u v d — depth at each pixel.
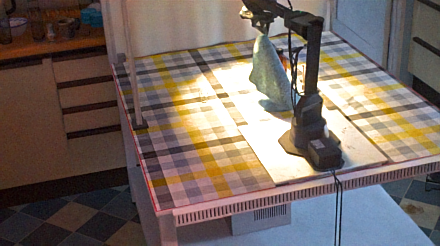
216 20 3.063
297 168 2.024
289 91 2.379
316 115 2.117
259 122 2.345
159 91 2.645
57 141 3.210
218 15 3.059
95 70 3.092
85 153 3.283
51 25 2.944
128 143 3.142
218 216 1.907
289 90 2.379
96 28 3.132
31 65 2.970
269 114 2.398
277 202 1.942
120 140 3.303
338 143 2.134
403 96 2.471
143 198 2.956
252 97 2.541
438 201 3.195
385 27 4.254
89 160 3.308
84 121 3.200
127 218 3.217
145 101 2.565
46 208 3.338
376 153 2.079
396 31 4.190
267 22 2.304
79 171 3.322
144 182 3.079
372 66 2.752
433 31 3.910
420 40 4.053
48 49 2.957
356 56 2.864
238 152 2.157
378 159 2.045
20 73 3.000
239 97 2.548
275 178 1.979
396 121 2.291
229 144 2.210
